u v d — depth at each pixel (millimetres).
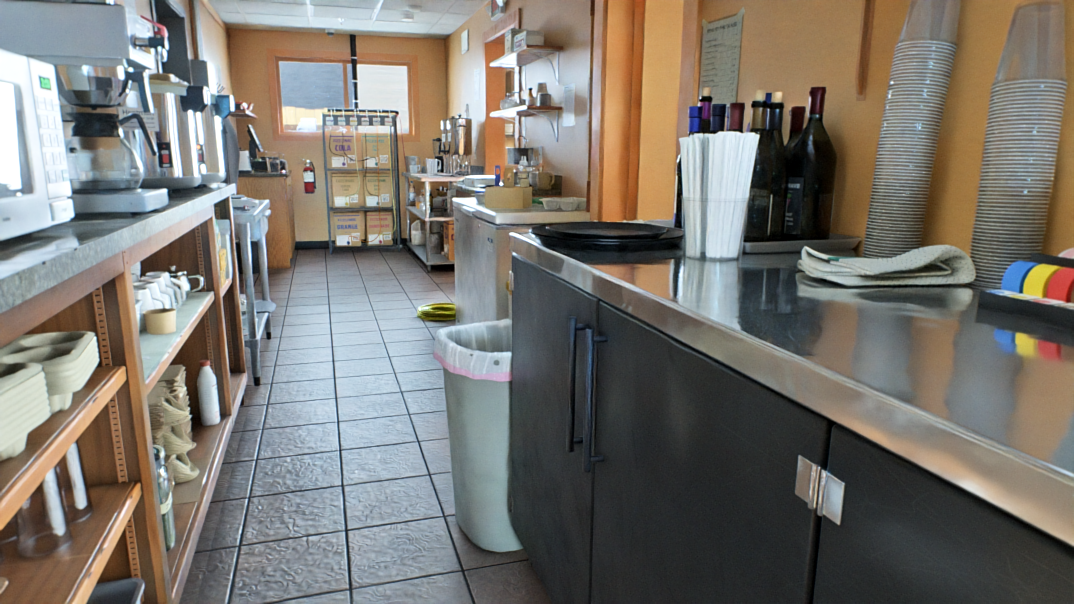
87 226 1306
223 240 2912
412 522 2180
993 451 493
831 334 791
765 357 746
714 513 874
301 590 1840
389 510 2252
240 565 1949
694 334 888
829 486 662
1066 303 863
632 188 2860
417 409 3131
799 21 1636
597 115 2797
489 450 1929
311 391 3357
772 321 851
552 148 4623
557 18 4379
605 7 2683
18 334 864
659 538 1030
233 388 2918
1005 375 648
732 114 1462
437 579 1890
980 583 514
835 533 662
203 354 2562
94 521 1277
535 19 4807
